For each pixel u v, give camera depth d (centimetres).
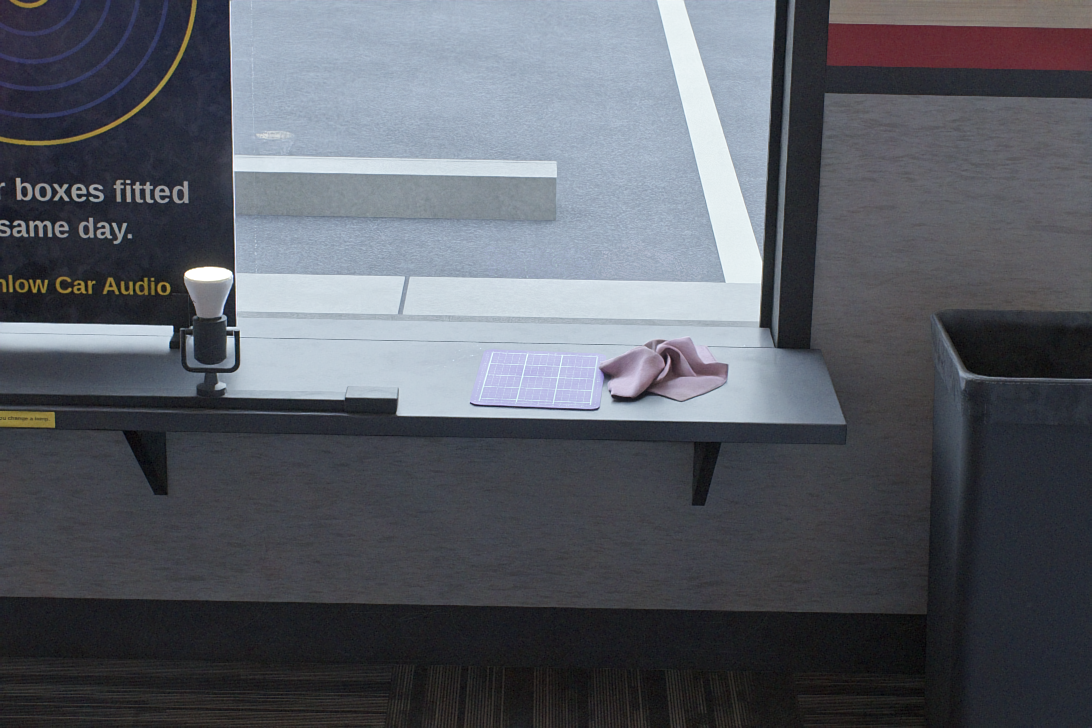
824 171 347.0
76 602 368.2
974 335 341.6
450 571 366.7
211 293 318.0
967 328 341.3
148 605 368.3
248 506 363.5
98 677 365.1
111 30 338.1
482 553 365.8
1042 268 351.4
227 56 339.2
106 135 342.8
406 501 363.2
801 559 365.8
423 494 362.8
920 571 366.4
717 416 324.9
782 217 349.6
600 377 338.7
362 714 355.2
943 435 333.0
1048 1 339.3
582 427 323.2
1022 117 344.5
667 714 357.0
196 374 337.4
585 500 363.0
